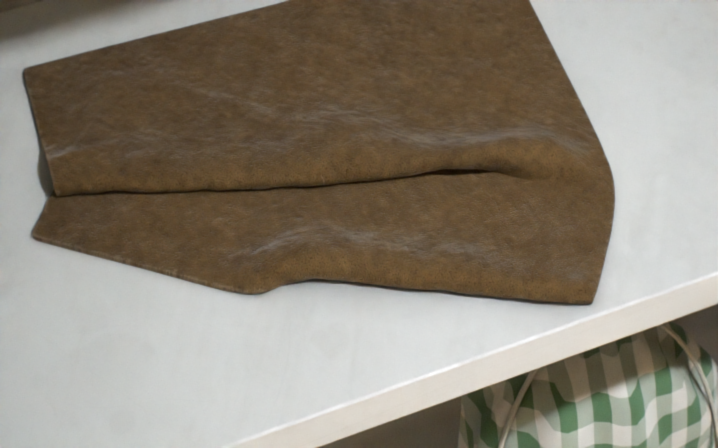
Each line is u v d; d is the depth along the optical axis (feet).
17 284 3.367
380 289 3.368
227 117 3.614
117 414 3.180
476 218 3.471
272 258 3.362
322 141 3.537
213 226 3.452
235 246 3.418
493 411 4.198
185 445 3.140
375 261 3.352
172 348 3.275
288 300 3.349
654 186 3.542
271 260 3.359
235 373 3.240
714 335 5.011
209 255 3.405
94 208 3.478
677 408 4.211
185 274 3.375
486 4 3.864
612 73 3.745
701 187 3.542
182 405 3.194
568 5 3.878
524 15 3.843
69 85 3.690
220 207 3.483
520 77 3.722
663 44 3.803
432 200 3.501
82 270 3.390
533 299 3.338
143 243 3.423
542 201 3.502
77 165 3.501
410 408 3.268
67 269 3.392
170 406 3.193
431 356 3.269
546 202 3.500
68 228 3.445
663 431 4.209
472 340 3.294
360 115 3.619
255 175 3.492
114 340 3.285
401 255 3.366
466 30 3.811
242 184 3.491
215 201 3.493
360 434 4.786
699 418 4.248
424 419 4.819
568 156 3.534
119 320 3.315
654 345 4.211
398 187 3.522
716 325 5.034
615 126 3.647
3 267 3.393
